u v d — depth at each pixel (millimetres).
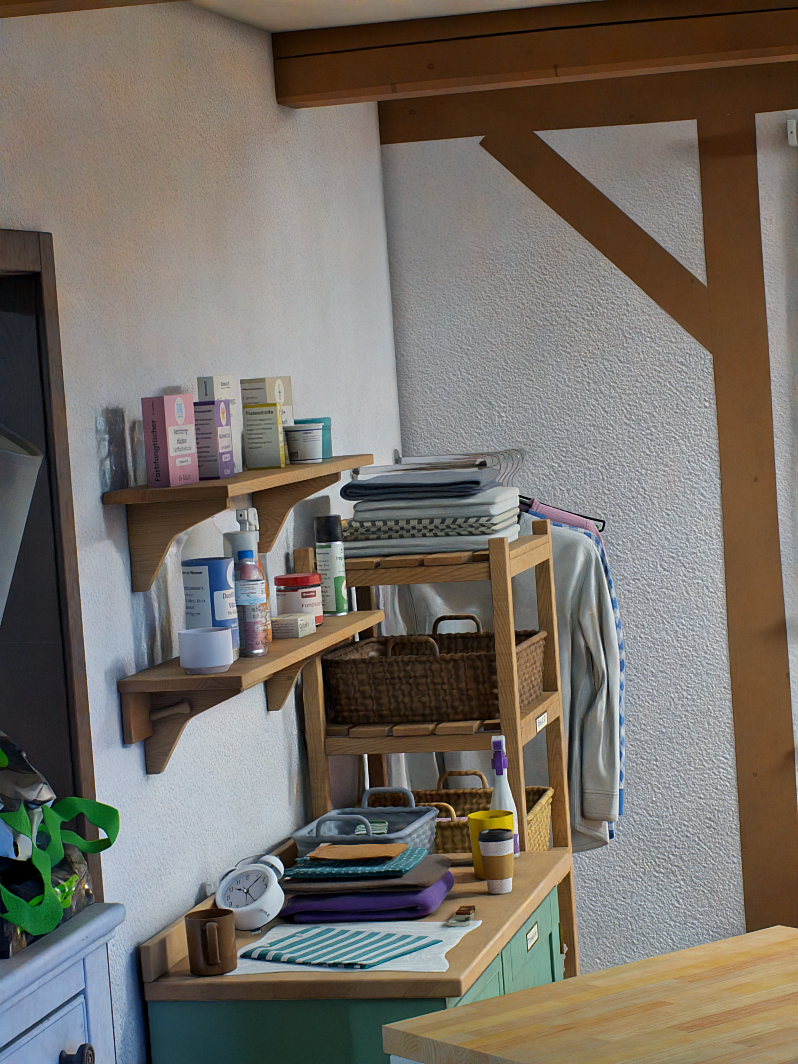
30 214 4051
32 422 4058
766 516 6135
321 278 5687
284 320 5390
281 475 4541
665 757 6234
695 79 6092
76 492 4181
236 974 4314
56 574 4072
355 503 5867
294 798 5279
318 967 4323
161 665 4486
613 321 6179
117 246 4429
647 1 5233
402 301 6287
